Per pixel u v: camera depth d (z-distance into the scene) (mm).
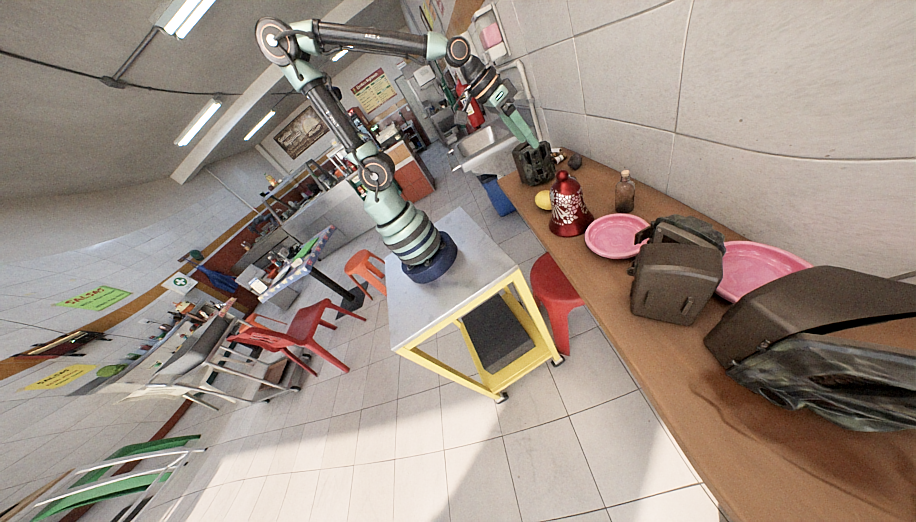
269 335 1219
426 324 479
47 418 1964
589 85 497
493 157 1049
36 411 1951
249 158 5388
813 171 202
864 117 172
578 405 846
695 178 349
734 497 160
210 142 3279
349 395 1438
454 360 1273
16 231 2228
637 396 766
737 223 305
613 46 367
